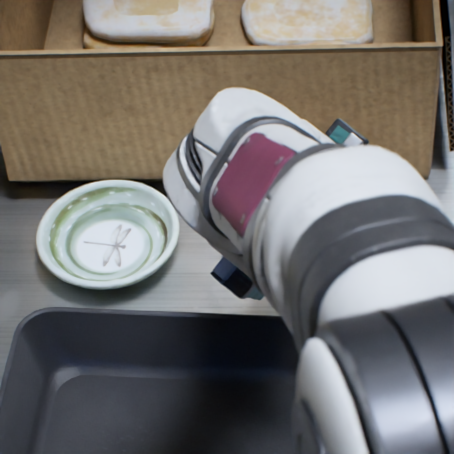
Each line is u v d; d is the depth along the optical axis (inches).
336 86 31.42
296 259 12.74
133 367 30.81
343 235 12.32
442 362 9.93
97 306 32.44
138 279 31.77
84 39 37.97
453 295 10.80
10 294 32.90
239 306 32.11
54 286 32.97
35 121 32.79
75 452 29.53
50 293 32.83
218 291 32.47
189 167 20.77
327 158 13.53
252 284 27.09
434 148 35.13
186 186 20.70
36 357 30.44
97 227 33.71
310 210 13.02
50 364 30.85
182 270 33.00
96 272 32.69
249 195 16.36
